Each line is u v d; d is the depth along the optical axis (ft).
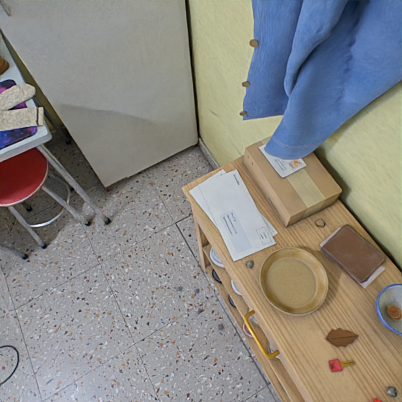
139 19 3.662
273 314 2.517
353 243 2.650
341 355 2.393
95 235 5.653
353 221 2.784
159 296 5.202
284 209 2.633
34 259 5.532
